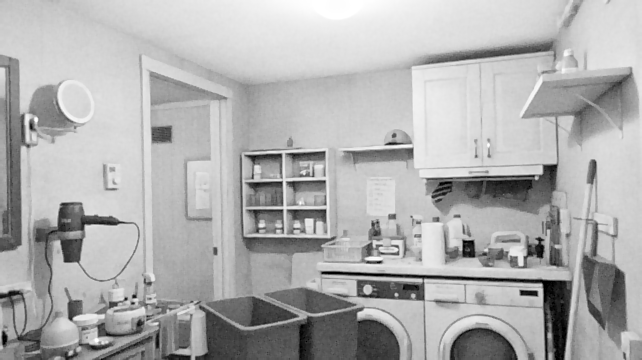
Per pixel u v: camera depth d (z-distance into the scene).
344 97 3.382
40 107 1.922
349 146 3.368
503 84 2.731
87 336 1.677
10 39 1.808
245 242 3.546
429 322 2.566
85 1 1.985
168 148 4.290
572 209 2.271
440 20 2.305
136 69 2.466
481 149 2.768
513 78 2.715
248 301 2.146
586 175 1.950
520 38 2.622
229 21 2.253
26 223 1.850
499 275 2.426
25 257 1.842
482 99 2.768
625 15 1.387
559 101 1.770
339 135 3.393
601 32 1.658
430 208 3.177
